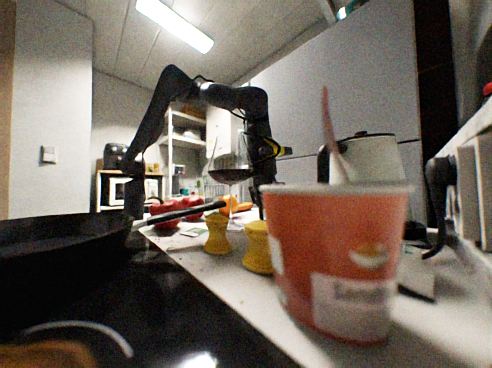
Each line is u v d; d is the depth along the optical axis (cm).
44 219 29.4
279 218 11.9
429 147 230.6
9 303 12.8
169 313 12.0
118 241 20.3
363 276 9.1
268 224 13.6
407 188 8.7
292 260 11.2
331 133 14.0
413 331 10.9
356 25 52.0
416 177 42.1
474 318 11.9
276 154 37.0
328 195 9.4
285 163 70.1
